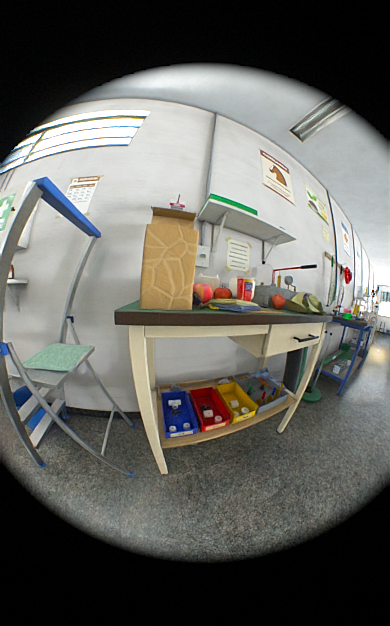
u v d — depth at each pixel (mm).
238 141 605
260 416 524
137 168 477
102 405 650
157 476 365
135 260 609
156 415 502
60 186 325
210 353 844
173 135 459
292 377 894
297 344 462
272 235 728
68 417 511
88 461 309
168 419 487
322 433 550
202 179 619
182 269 278
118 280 597
